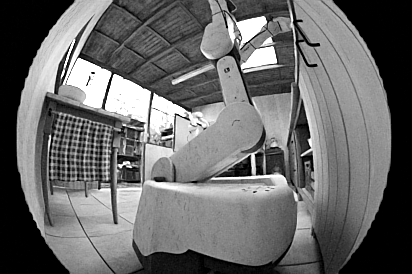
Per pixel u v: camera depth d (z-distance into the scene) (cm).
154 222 34.2
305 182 116.9
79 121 62.0
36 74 14.6
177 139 280.5
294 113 108.6
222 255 21.1
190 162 49.3
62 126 52.1
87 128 66.3
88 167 65.0
